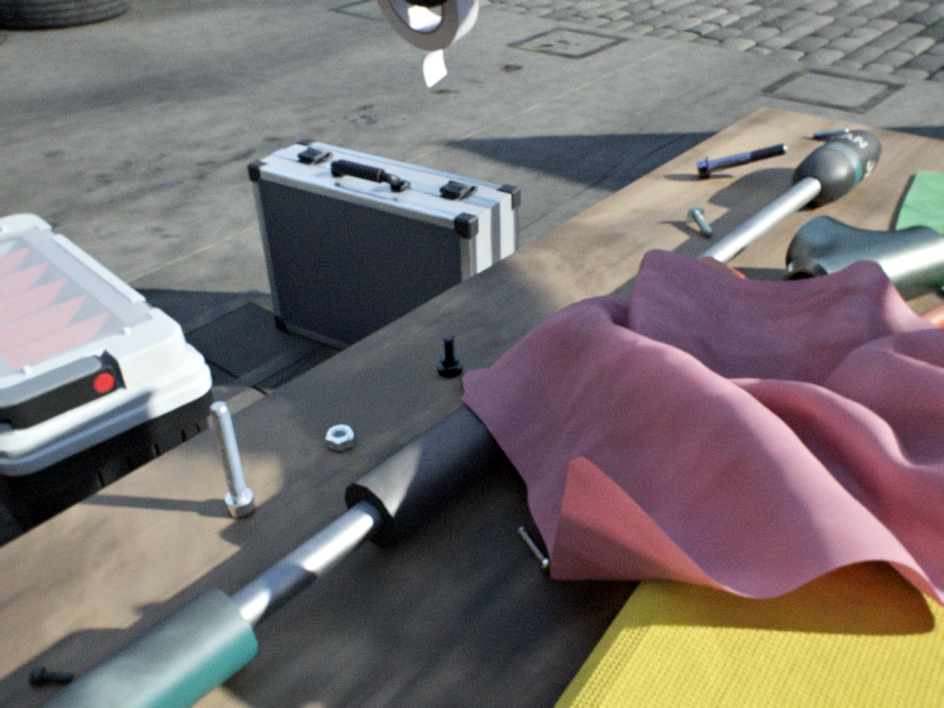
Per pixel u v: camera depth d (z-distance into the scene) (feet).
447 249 4.563
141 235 6.871
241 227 6.944
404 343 1.710
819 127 2.611
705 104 9.042
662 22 11.857
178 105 9.475
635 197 2.242
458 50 10.972
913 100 8.937
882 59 10.119
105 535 1.304
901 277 1.673
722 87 9.476
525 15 12.341
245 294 6.051
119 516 1.336
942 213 2.090
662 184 2.304
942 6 12.039
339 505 1.342
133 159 8.205
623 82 9.724
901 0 12.453
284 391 1.590
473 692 1.068
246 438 1.482
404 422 1.505
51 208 7.335
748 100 9.102
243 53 11.108
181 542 1.288
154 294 6.097
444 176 4.890
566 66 10.283
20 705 1.073
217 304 5.961
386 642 1.131
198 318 5.804
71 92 9.936
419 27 1.626
